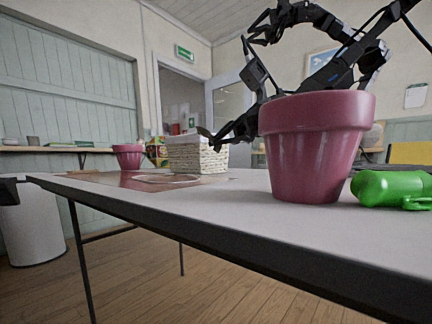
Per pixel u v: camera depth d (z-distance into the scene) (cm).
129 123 249.2
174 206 25.0
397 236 15.0
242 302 110.0
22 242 143.8
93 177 64.0
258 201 27.2
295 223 18.1
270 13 58.0
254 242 15.8
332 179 23.6
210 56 323.2
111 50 213.3
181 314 102.2
